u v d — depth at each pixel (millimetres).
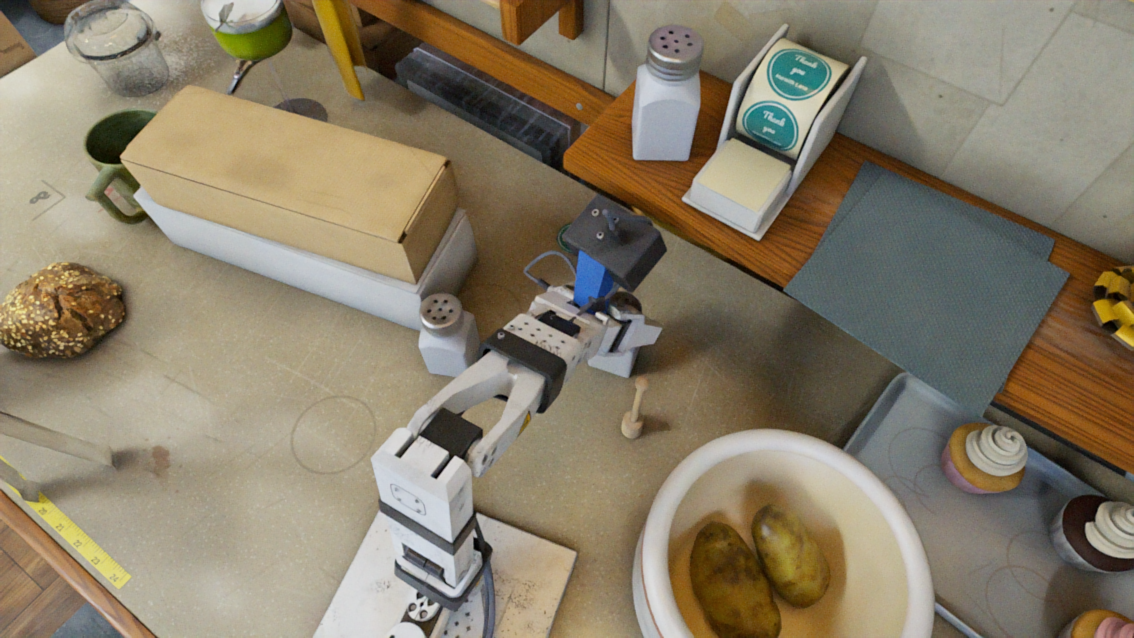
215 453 656
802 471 535
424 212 619
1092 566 580
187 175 623
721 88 597
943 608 579
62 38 1837
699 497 586
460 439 394
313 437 665
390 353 711
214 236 713
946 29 465
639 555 483
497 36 740
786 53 487
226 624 582
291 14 1091
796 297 486
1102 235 507
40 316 682
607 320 535
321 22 747
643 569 456
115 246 773
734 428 675
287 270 717
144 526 621
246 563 606
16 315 683
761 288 757
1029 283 494
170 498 634
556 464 655
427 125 873
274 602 591
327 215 603
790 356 716
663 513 468
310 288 735
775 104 488
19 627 1402
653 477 650
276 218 631
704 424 677
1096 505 596
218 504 632
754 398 692
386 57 1033
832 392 696
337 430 669
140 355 706
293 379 695
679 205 532
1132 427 445
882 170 549
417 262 637
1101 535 570
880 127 548
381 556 596
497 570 591
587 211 536
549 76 716
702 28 579
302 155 637
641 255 510
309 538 618
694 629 568
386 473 381
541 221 800
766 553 523
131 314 730
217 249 740
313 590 596
